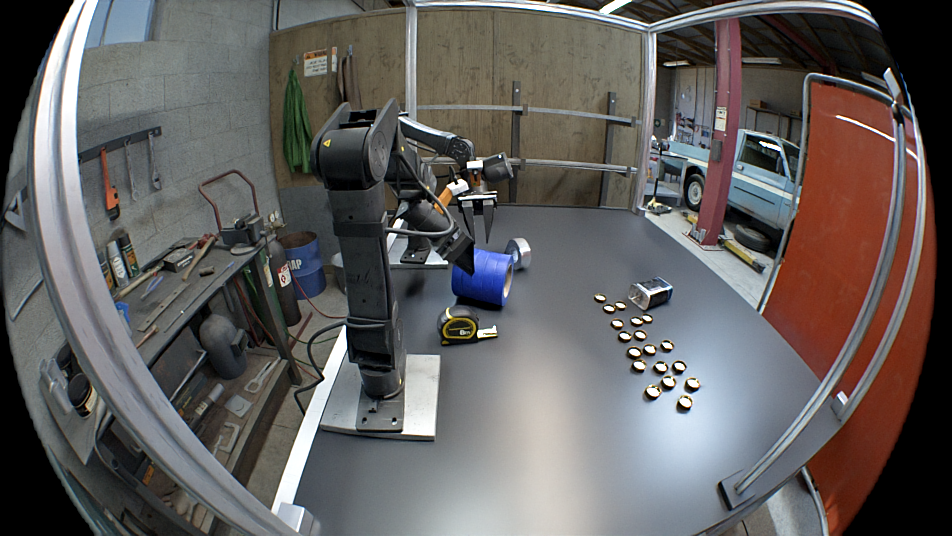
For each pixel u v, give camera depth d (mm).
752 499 245
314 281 2366
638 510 304
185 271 971
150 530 395
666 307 755
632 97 2106
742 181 3383
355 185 411
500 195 2460
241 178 1872
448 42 1965
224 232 1102
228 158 1692
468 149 823
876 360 194
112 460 257
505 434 456
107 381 82
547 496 351
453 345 653
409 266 943
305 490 334
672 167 5231
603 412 481
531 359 614
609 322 713
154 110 949
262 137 2074
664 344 618
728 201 3753
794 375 446
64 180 55
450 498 353
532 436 450
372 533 292
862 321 133
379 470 387
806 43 2001
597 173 2378
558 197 2465
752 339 593
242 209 1916
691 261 1000
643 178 1407
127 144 811
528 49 1985
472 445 438
